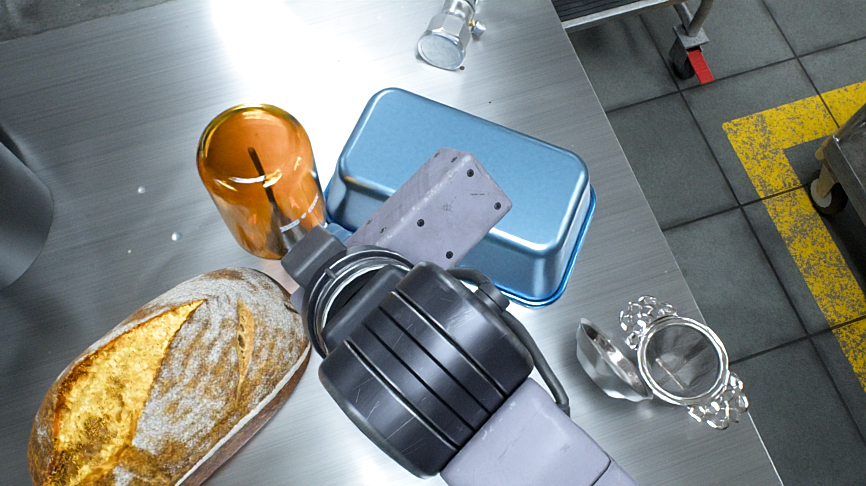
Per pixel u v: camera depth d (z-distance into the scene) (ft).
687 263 5.065
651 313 2.187
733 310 4.952
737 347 4.862
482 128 2.117
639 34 5.733
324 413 2.064
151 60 2.463
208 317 1.835
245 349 1.889
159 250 2.225
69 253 2.216
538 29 2.540
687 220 5.180
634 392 1.911
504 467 0.997
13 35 2.487
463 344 0.965
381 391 0.956
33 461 1.851
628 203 2.313
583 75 2.478
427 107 2.138
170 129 2.372
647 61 5.646
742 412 1.996
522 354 0.999
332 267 1.269
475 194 1.371
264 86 2.436
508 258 2.043
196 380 1.803
